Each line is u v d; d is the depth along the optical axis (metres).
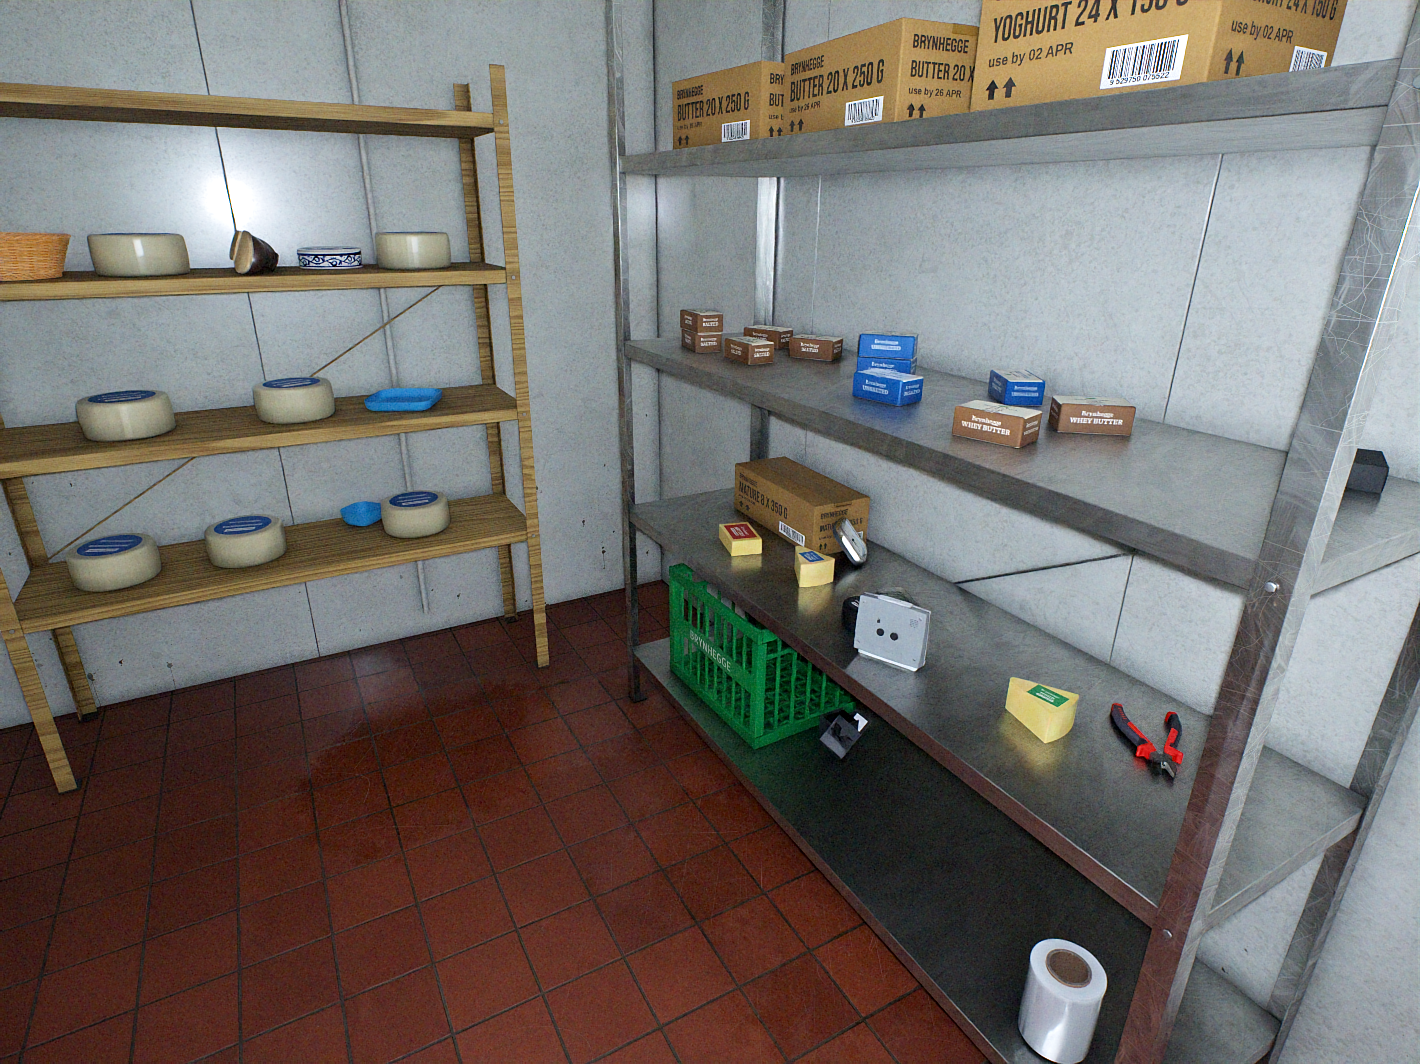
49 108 1.562
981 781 1.090
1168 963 0.878
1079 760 1.118
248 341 2.101
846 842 1.541
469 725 2.146
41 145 1.785
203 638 2.284
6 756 2.011
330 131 1.991
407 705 2.230
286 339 2.142
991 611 1.533
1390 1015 1.080
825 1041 1.337
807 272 1.908
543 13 2.188
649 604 2.811
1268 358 1.071
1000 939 1.338
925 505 1.694
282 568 2.000
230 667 2.346
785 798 1.655
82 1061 1.296
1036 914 1.386
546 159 2.315
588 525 2.773
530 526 2.248
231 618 2.303
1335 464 0.660
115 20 1.777
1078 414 1.129
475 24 2.118
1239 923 1.245
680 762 2.009
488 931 1.535
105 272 1.698
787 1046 1.328
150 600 1.846
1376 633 1.017
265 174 2.002
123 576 1.874
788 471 1.950
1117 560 1.320
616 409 2.681
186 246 1.971
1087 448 1.068
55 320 1.895
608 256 2.497
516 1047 1.323
